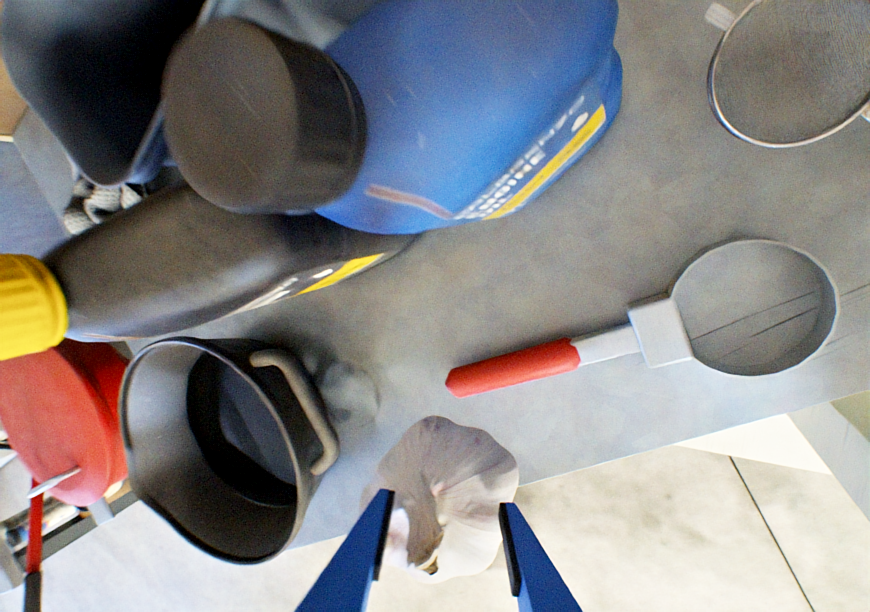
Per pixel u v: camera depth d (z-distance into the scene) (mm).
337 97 94
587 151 282
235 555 408
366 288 369
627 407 308
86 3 269
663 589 1274
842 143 234
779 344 265
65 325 173
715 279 270
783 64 235
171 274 185
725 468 1136
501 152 140
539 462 343
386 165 117
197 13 313
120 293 181
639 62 260
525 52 120
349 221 132
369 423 400
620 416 311
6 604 3274
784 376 267
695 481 1172
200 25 87
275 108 85
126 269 181
